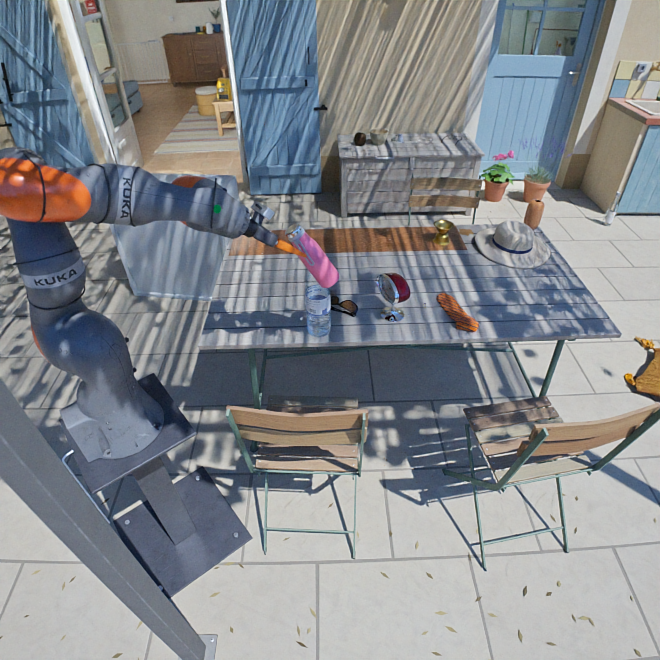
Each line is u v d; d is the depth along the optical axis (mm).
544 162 4424
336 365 2576
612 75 3698
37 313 1021
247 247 2157
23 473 658
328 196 4304
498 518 1866
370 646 1518
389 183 3751
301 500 1951
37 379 2526
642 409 1233
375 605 1621
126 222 1002
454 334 1655
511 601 1616
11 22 3292
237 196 2872
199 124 6226
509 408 1748
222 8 3495
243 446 1419
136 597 1017
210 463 2098
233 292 1880
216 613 1607
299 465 1574
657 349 2552
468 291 1862
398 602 1627
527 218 2189
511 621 1564
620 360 2560
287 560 1754
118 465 1267
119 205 956
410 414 2301
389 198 3840
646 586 1627
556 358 1811
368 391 2425
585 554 1735
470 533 1821
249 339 1654
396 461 2091
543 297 1818
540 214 2154
